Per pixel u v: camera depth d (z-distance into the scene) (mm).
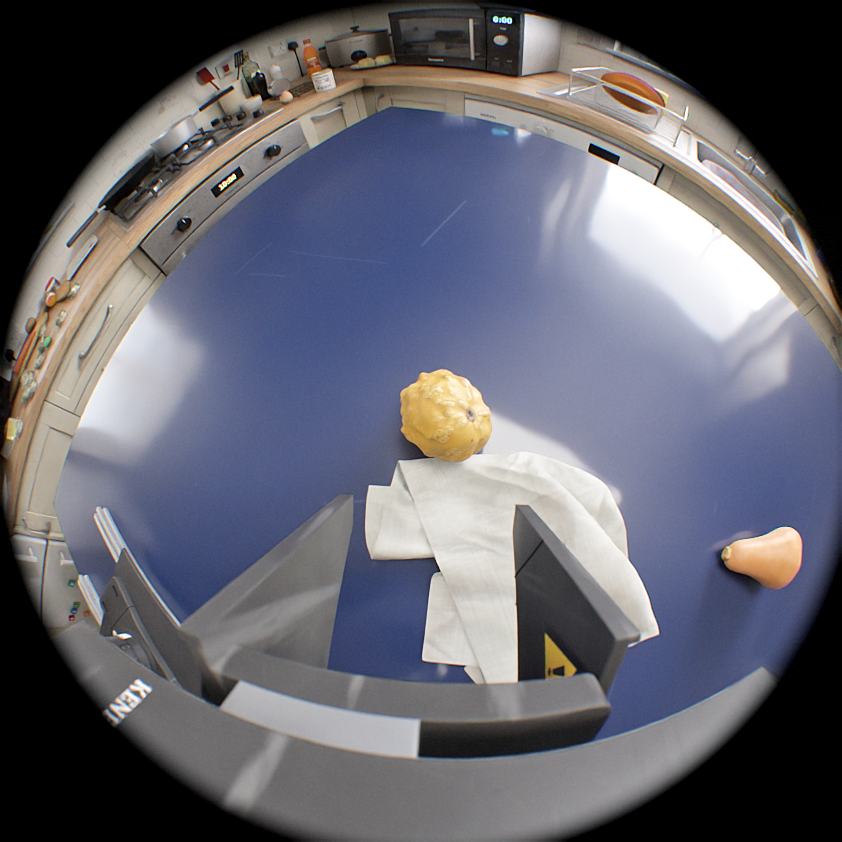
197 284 366
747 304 300
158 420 311
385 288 327
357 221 364
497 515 243
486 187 370
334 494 274
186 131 534
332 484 276
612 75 363
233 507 277
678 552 234
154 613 224
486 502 247
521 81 557
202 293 359
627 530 246
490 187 369
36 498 469
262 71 639
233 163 591
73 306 445
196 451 295
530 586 78
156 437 305
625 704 196
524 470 240
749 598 204
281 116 578
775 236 352
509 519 238
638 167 539
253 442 292
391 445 282
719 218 489
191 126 538
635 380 282
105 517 268
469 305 314
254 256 366
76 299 451
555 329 301
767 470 240
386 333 312
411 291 324
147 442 305
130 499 287
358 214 368
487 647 225
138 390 328
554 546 69
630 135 454
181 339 340
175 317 354
